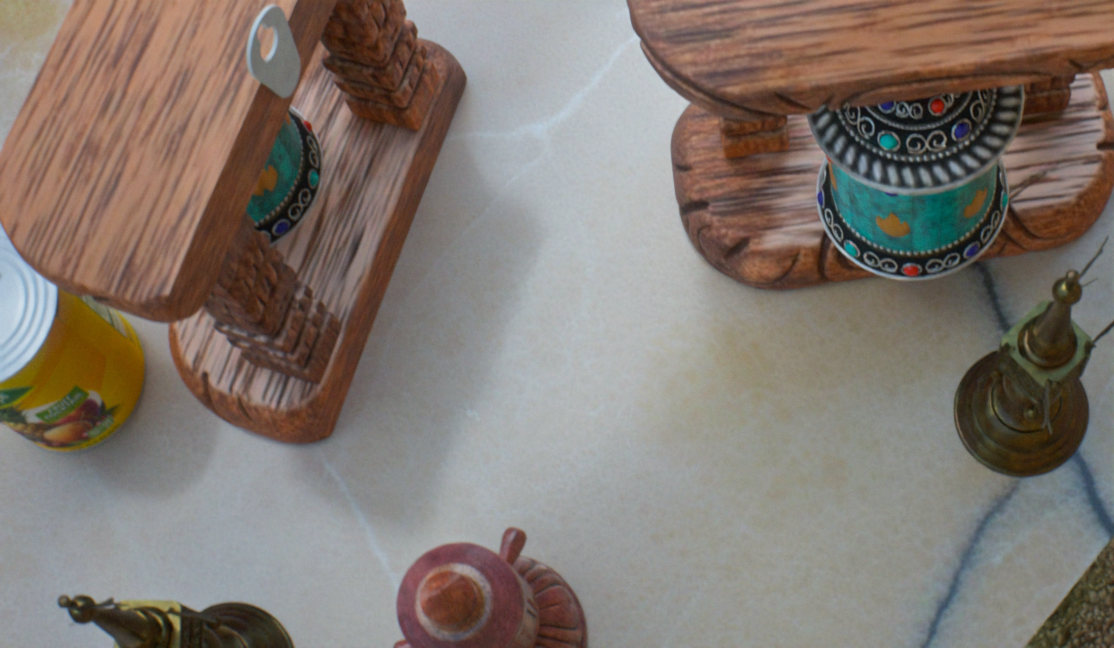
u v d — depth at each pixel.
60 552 0.686
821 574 0.671
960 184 0.608
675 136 0.750
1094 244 0.737
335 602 0.672
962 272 0.734
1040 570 0.666
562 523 0.687
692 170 0.735
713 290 0.736
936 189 0.606
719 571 0.673
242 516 0.693
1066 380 0.625
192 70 0.578
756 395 0.711
